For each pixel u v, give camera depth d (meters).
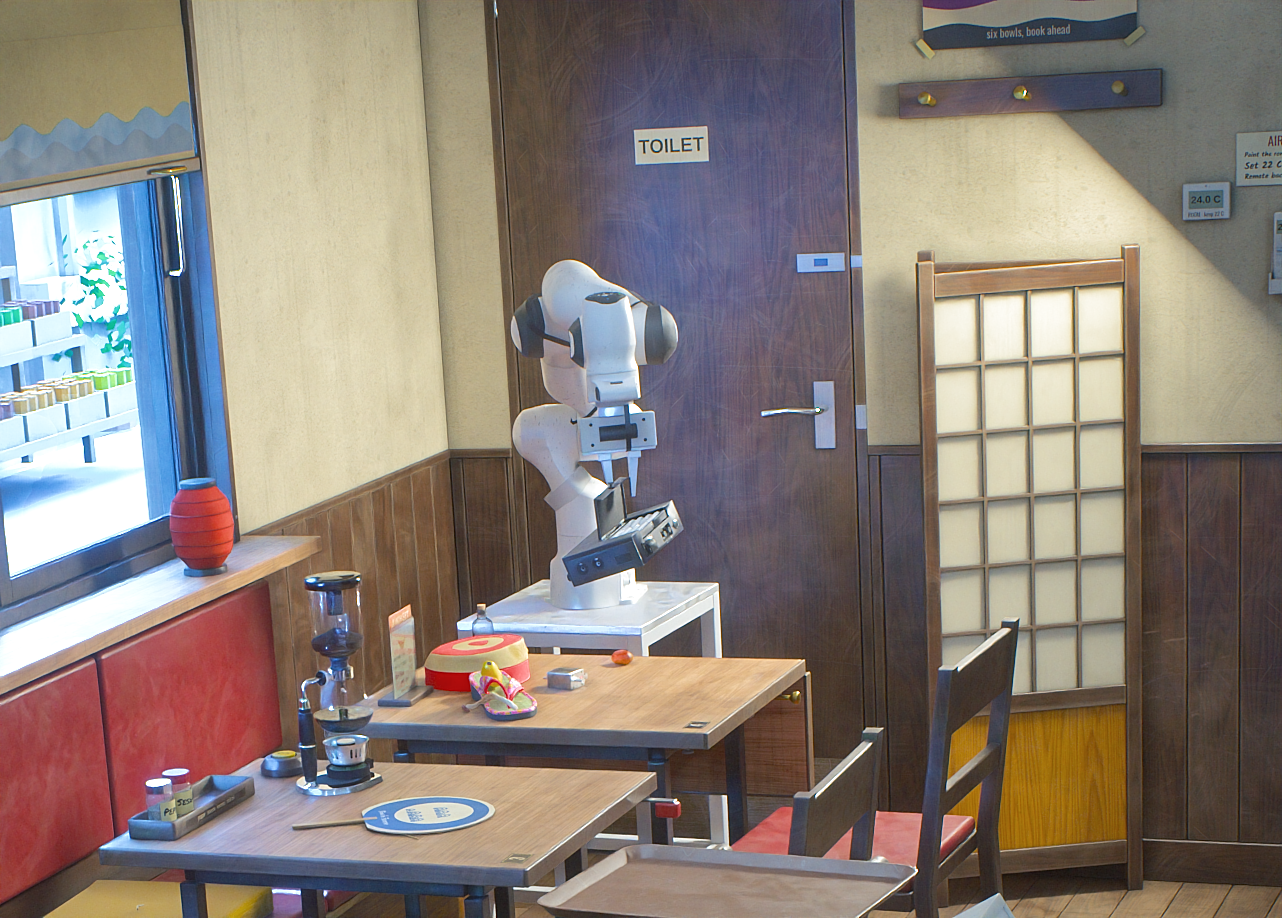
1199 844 6.450
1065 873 6.586
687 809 6.903
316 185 6.213
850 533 6.564
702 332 6.565
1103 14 6.041
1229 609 6.288
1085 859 6.435
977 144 6.217
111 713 5.459
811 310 6.455
